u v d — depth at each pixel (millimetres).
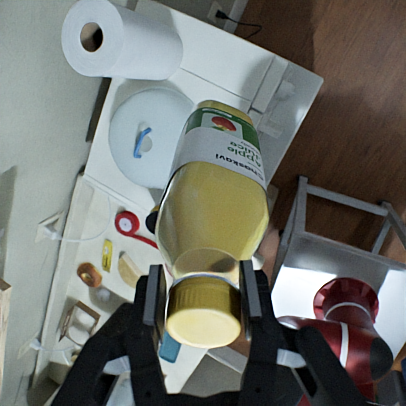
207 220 193
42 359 1338
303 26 1489
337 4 1413
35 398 1437
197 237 189
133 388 118
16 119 630
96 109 888
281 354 140
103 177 785
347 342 658
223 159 232
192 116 298
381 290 955
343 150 1617
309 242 979
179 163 232
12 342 1079
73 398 119
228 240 191
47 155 788
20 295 987
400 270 919
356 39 1437
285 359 142
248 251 199
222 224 194
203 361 2066
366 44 1431
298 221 1085
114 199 795
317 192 1521
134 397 115
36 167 770
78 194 965
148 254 1065
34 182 791
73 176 955
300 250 995
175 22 620
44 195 861
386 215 1454
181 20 616
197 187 203
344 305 906
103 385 142
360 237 1726
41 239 944
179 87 661
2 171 665
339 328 689
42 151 762
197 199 199
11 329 1030
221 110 305
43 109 691
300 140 1667
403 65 1410
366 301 945
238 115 315
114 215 1058
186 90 658
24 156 709
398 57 1406
